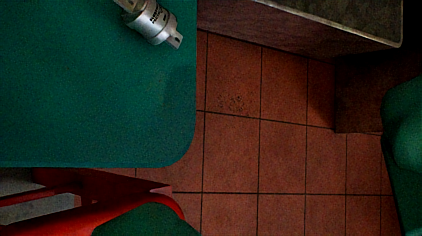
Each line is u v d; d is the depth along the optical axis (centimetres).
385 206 204.9
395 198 11.5
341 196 188.0
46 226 71.8
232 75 157.6
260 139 163.9
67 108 43.5
